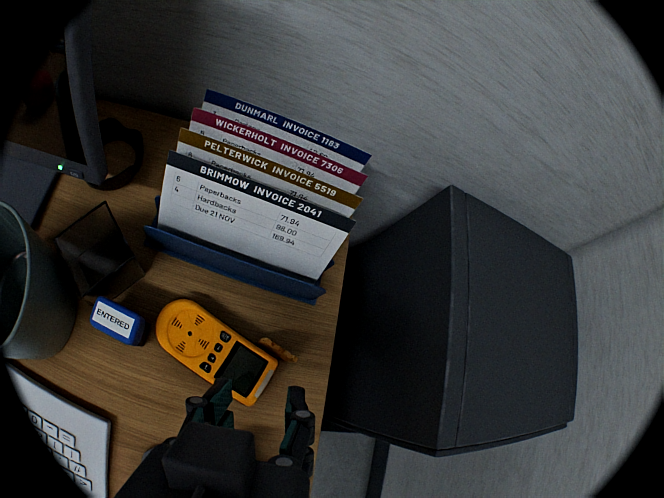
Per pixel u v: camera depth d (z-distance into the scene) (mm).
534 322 426
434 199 460
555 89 288
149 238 332
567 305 491
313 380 384
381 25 275
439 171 488
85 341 273
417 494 788
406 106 379
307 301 412
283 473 115
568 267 535
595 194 437
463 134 404
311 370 387
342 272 451
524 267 452
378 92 366
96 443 222
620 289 474
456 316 358
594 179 405
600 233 541
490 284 402
